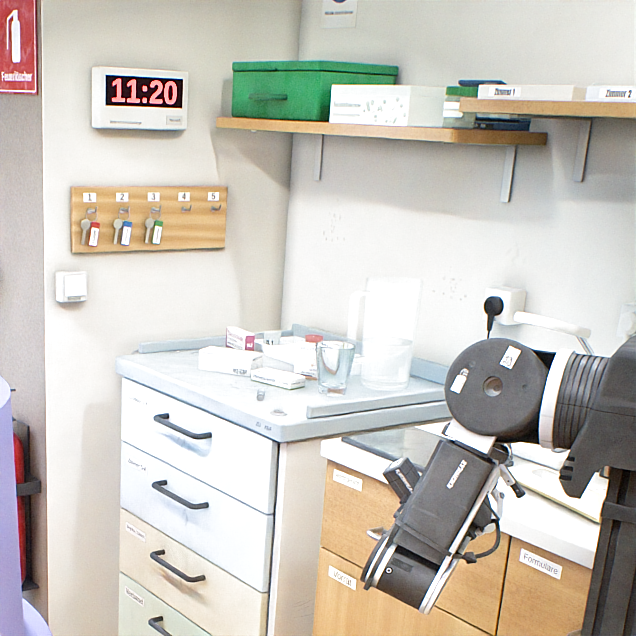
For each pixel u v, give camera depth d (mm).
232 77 2520
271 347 2496
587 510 1606
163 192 2504
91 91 2352
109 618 2836
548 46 2019
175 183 2530
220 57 2487
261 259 2725
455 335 2328
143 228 2507
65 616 2760
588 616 1172
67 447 2604
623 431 1074
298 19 2562
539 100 1769
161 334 2642
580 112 1710
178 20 2404
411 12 2280
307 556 2136
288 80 2298
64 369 2533
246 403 2104
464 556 1204
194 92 2481
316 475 2080
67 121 2345
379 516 1885
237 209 2641
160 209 2479
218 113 2530
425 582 1185
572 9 1965
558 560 1578
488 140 1977
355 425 2078
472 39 2160
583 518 1624
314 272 2677
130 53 2370
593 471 1099
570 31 1975
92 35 2313
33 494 2687
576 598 1563
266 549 2103
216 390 2192
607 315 2010
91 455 2647
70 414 2580
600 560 1148
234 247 2672
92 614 2803
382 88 2077
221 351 2334
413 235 2381
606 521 1133
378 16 2359
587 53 1954
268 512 2075
